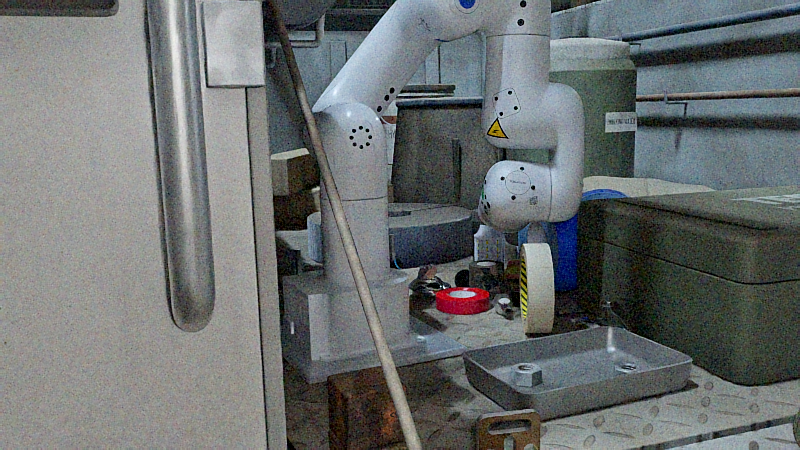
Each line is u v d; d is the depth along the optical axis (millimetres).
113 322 398
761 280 689
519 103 853
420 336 848
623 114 1663
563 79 1634
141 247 397
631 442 600
